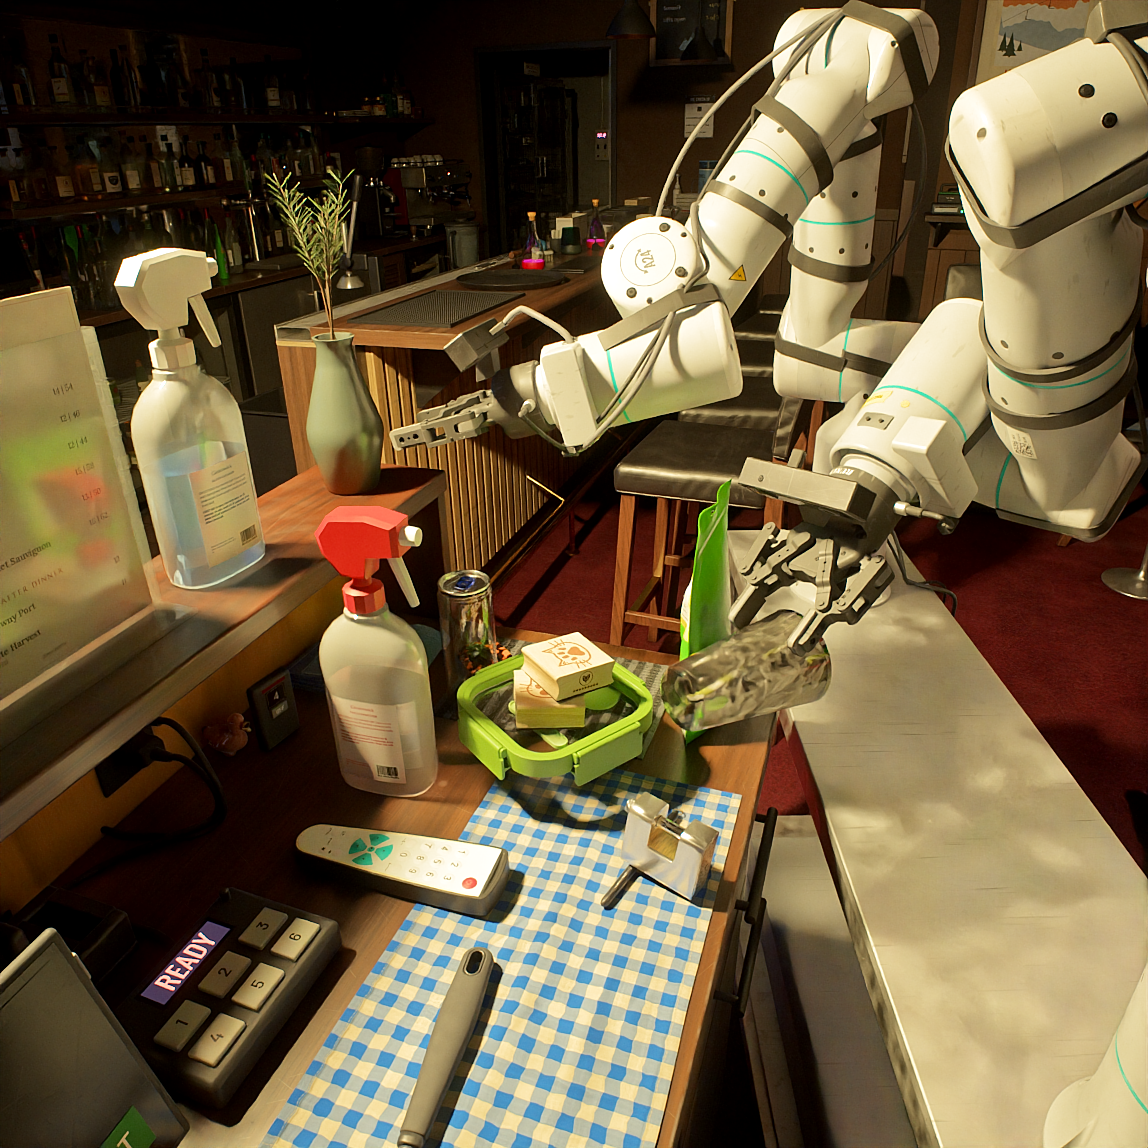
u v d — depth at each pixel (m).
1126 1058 0.539
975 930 0.793
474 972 0.661
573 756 0.770
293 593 0.803
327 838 0.766
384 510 0.742
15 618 0.628
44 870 0.740
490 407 0.897
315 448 0.964
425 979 0.656
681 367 0.835
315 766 0.886
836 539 0.762
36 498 0.633
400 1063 0.594
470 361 0.856
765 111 0.946
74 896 0.674
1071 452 0.713
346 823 0.811
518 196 7.522
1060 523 0.790
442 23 5.992
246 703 0.979
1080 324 0.596
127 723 0.629
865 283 1.168
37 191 3.556
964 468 0.752
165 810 0.828
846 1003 1.369
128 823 0.812
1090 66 0.467
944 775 0.988
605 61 8.636
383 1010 0.631
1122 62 0.461
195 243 4.417
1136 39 0.462
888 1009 0.737
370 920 0.708
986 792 0.961
